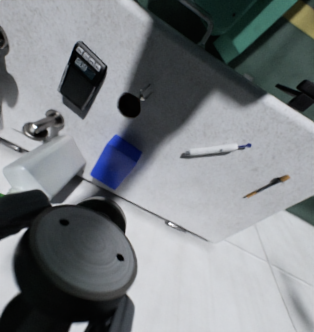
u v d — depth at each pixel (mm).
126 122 385
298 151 343
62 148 409
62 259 53
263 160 371
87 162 494
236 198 456
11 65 362
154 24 271
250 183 416
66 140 425
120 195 557
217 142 368
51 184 373
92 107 381
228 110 323
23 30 317
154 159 434
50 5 285
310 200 1117
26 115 435
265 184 408
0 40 329
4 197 57
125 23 276
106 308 53
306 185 387
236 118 329
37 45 327
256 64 743
